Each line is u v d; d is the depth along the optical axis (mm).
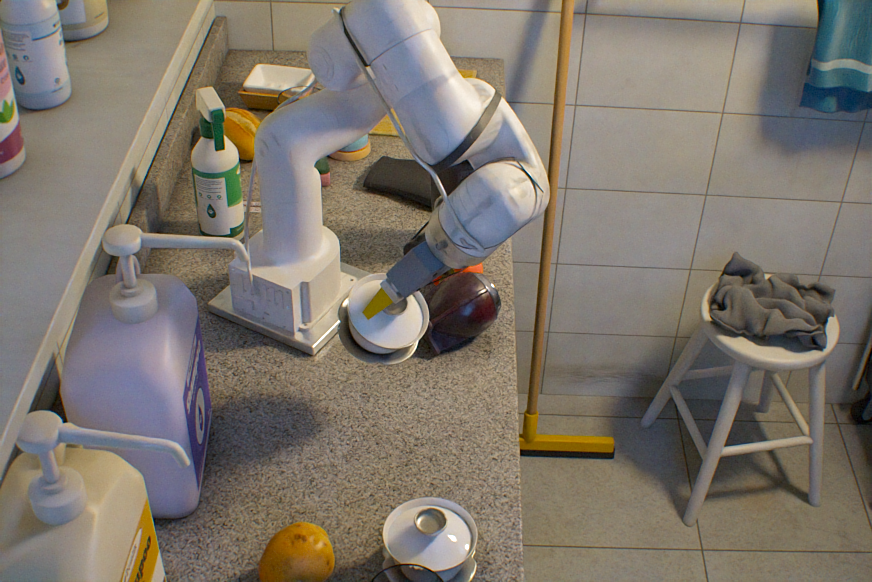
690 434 2656
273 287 1467
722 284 2312
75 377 1130
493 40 2157
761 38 2137
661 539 2406
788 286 2296
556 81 2138
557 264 2497
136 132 922
